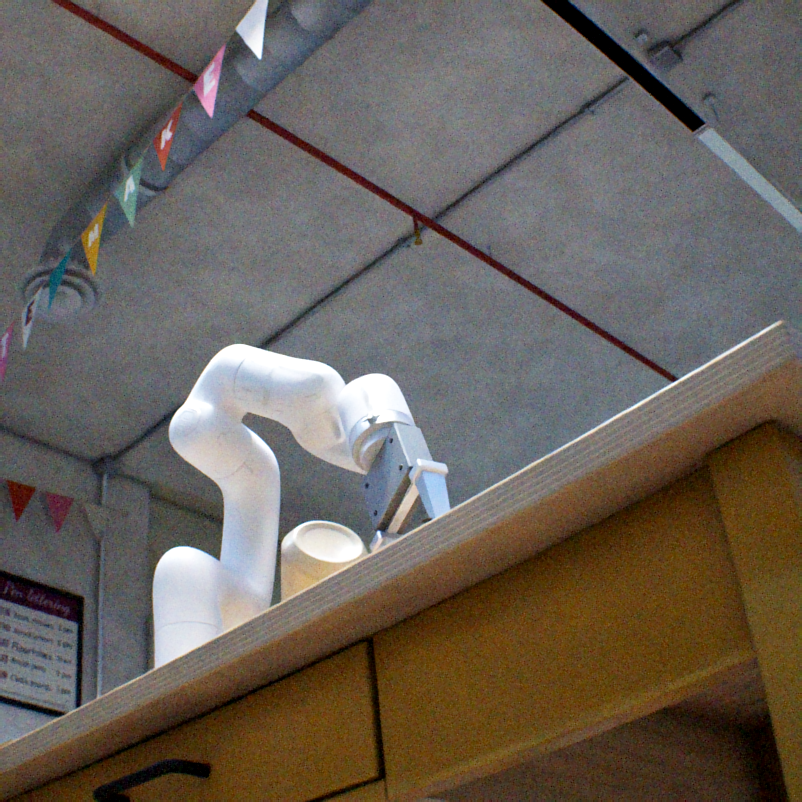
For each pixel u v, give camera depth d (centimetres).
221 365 147.7
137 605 566.4
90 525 570.2
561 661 73.5
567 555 76.6
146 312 499.9
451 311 517.3
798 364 63.4
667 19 395.3
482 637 79.2
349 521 659.8
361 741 83.0
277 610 87.8
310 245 475.5
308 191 450.8
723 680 66.0
